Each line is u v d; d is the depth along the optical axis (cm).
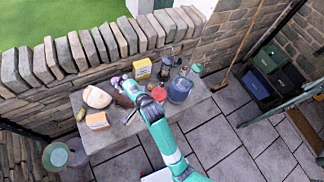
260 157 175.1
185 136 177.8
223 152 173.2
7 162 80.0
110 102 103.3
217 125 189.2
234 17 125.9
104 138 91.3
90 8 262.0
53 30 225.0
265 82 216.5
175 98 99.1
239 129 190.3
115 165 152.1
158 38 105.2
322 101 238.6
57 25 231.5
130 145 164.2
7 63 73.2
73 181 138.1
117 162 153.8
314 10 136.5
